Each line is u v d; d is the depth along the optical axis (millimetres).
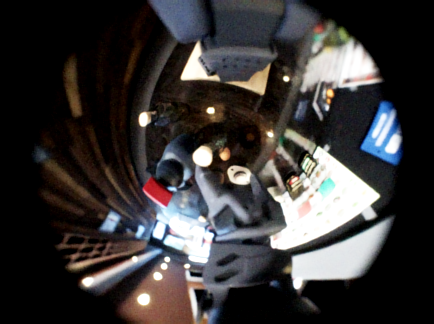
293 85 60
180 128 161
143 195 1967
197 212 363
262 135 151
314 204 83
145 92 534
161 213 3109
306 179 151
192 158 135
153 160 218
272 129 140
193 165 138
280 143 152
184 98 124
